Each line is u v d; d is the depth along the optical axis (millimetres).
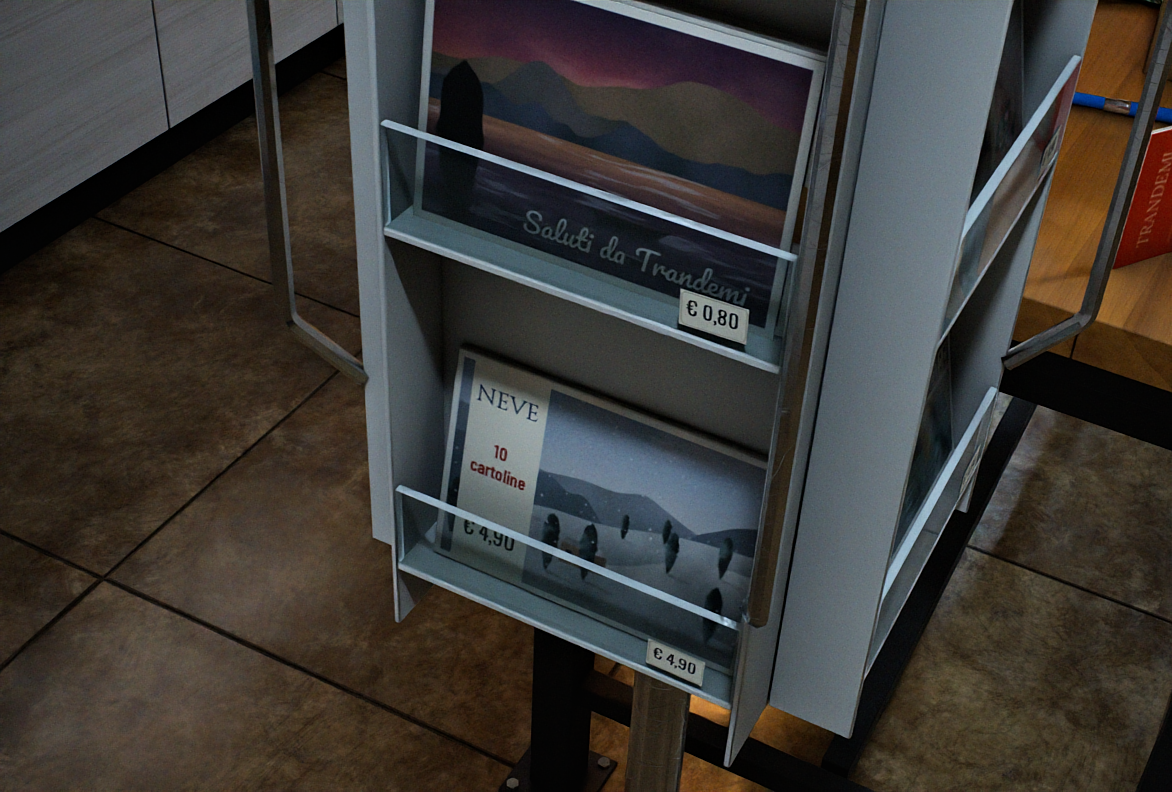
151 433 2231
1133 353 1118
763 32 523
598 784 1816
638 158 556
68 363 2336
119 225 2627
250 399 2307
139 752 1804
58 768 1778
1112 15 1526
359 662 1936
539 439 669
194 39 2683
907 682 1986
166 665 1907
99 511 2101
